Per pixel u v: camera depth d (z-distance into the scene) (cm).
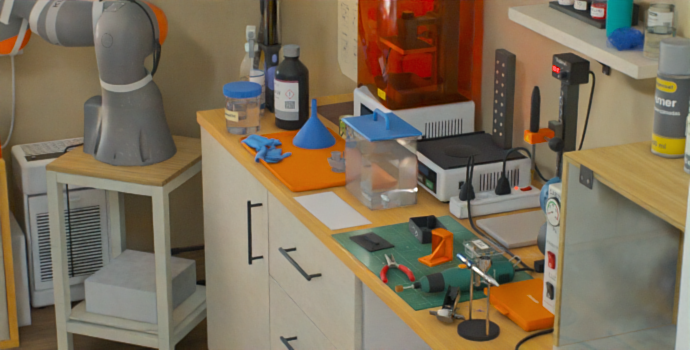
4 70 479.5
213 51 505.7
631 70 275.6
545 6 317.4
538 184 353.2
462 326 278.2
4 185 432.4
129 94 414.4
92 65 490.5
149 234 517.7
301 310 348.6
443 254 309.8
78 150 431.5
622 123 317.8
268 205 361.6
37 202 461.9
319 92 486.3
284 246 354.2
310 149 375.8
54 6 421.0
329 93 477.9
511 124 348.8
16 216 478.8
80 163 420.8
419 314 285.2
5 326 446.8
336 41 466.5
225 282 405.2
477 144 354.2
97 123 424.8
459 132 369.5
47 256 468.5
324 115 403.3
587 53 289.3
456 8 366.8
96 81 492.8
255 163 366.6
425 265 306.7
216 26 503.3
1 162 430.0
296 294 350.4
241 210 382.9
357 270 308.7
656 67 275.0
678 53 249.2
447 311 279.3
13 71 475.6
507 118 347.8
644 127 310.1
